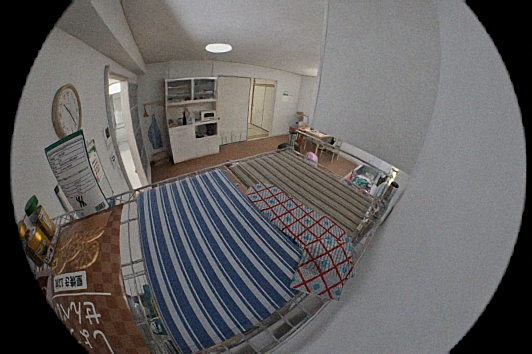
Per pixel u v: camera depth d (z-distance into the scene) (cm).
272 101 521.0
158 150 304.4
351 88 34.5
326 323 10.5
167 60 214.8
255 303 12.1
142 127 253.4
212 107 343.8
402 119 26.1
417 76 18.8
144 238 16.1
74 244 5.8
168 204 22.9
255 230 21.4
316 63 237.8
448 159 7.7
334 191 32.0
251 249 18.5
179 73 252.6
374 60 26.0
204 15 70.0
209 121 322.0
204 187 28.4
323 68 38.7
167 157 309.5
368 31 22.8
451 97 7.9
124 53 59.7
